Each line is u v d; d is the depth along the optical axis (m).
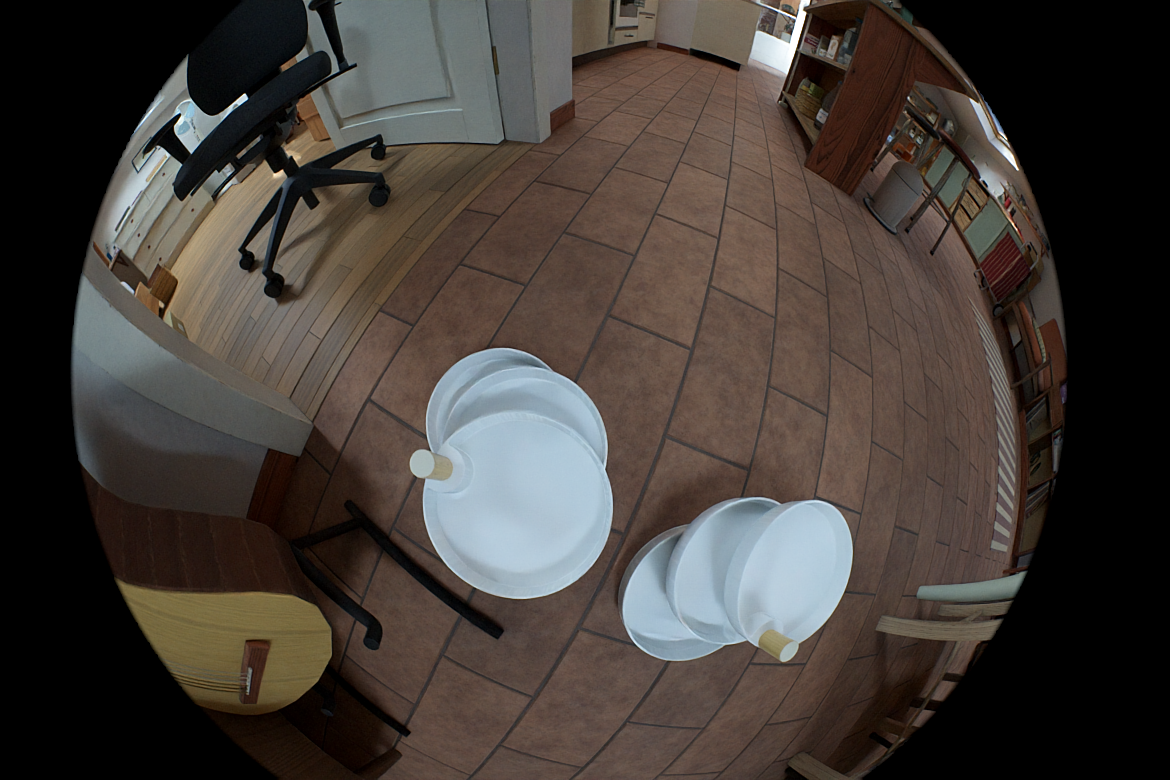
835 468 0.387
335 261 0.568
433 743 0.205
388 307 0.508
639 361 0.463
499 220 0.586
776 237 0.589
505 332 0.483
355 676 0.250
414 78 0.523
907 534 0.311
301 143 1.091
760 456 0.403
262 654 0.083
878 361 0.464
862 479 0.374
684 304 0.503
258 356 0.477
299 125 1.445
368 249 0.573
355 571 0.334
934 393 0.429
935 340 0.495
